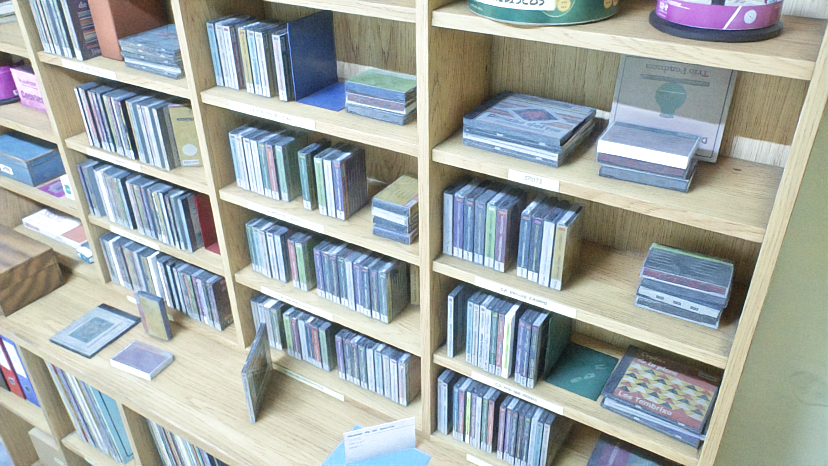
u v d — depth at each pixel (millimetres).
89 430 1701
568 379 1079
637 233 1033
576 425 1243
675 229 998
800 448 1062
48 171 1689
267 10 1223
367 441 1186
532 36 792
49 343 1488
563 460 1177
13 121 1541
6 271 1539
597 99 971
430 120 920
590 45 761
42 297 1631
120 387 1370
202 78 1147
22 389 1874
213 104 1146
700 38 717
